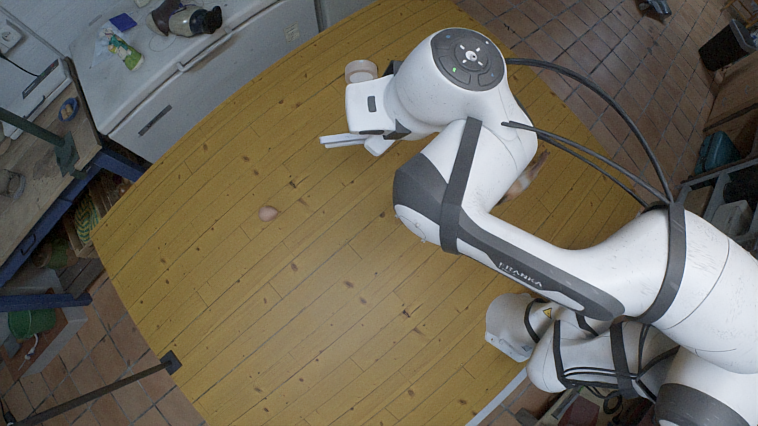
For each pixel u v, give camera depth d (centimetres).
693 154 190.3
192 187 87.9
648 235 20.4
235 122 93.1
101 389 46.0
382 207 90.3
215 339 79.2
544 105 101.5
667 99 199.7
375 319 83.7
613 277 20.8
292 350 80.4
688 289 17.5
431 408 79.0
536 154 97.0
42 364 121.9
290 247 86.3
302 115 94.7
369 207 90.0
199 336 78.9
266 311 82.2
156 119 94.6
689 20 233.8
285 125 93.7
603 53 201.9
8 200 72.1
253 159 90.9
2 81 70.9
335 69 98.9
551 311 59.7
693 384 20.1
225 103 94.3
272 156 91.4
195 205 86.8
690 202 158.8
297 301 83.4
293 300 83.4
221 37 91.2
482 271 88.1
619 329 40.0
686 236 18.6
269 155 91.4
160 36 83.6
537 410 145.2
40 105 75.6
